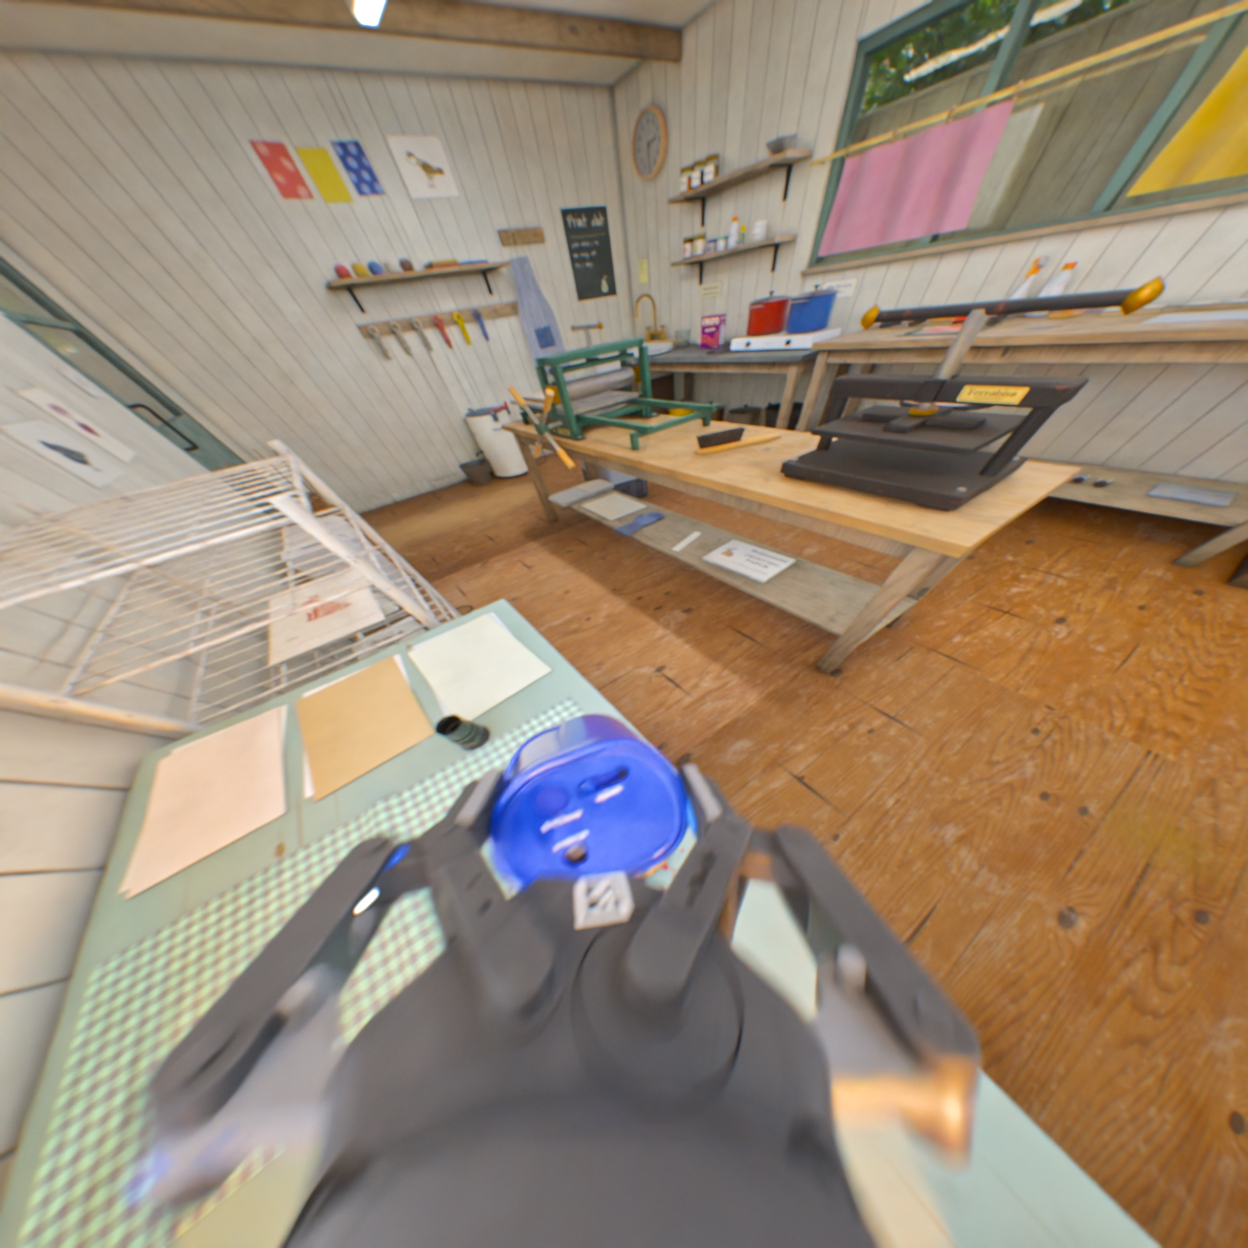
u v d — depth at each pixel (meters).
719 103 1.838
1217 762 0.875
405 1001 0.064
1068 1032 0.610
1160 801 0.832
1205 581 1.297
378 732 0.454
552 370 1.235
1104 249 1.341
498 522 2.476
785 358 1.894
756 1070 0.056
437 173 1.997
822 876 0.094
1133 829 0.800
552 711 0.445
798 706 1.133
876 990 0.068
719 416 2.760
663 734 1.121
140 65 1.422
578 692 0.463
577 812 0.135
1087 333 1.170
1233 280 1.210
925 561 0.710
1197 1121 0.536
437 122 1.885
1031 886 0.752
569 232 2.475
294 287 2.000
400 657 0.558
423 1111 0.051
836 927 0.080
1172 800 0.830
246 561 1.188
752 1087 0.054
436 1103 0.052
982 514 0.676
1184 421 1.455
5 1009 0.279
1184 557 1.349
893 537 0.698
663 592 1.656
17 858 0.338
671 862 0.312
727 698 1.188
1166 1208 0.492
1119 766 0.895
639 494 2.441
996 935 0.706
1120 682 1.057
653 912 0.076
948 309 0.593
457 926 0.077
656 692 1.243
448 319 2.433
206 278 1.829
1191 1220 0.484
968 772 0.929
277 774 0.427
